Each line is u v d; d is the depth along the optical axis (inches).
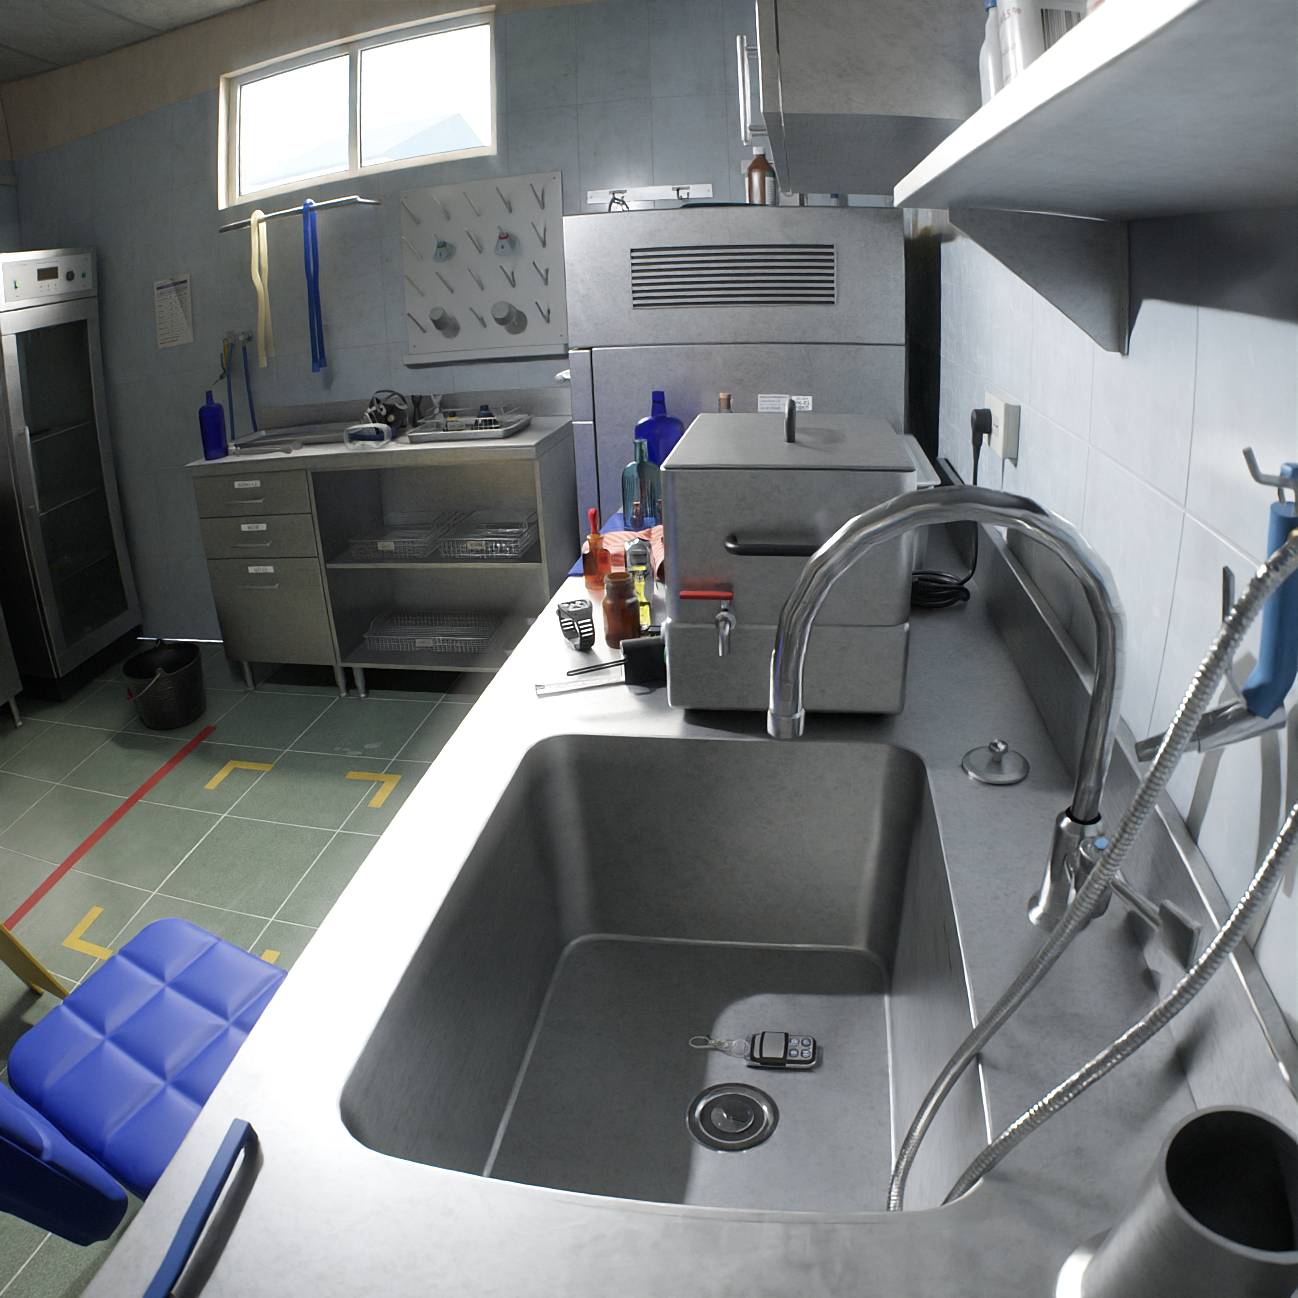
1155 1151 15.98
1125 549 28.18
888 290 64.94
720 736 36.39
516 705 39.59
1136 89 8.15
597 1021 35.33
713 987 37.11
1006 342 45.17
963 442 59.51
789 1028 34.55
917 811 34.34
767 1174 27.59
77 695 123.66
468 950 28.63
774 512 33.83
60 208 116.67
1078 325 27.38
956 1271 14.11
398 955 24.43
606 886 39.53
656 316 68.23
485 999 29.78
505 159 108.45
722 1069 32.62
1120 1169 15.76
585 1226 15.98
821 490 33.26
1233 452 19.46
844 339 66.91
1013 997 18.46
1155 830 22.82
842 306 65.95
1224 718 16.50
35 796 94.48
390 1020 22.54
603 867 39.19
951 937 25.44
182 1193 15.37
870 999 35.78
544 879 37.51
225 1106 18.24
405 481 126.48
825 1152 28.34
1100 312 27.05
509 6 99.42
